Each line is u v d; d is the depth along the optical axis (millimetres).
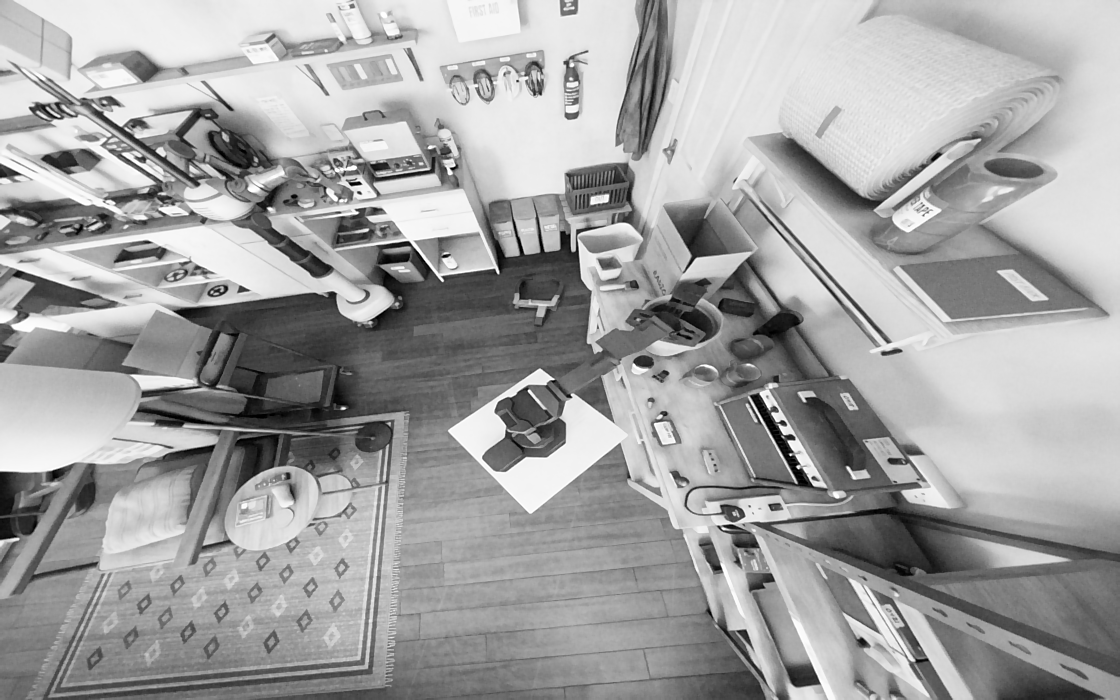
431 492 1695
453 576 1491
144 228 1741
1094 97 411
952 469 656
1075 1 410
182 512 1248
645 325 464
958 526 633
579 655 1308
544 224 2251
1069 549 488
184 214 1760
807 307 929
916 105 440
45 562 1696
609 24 1413
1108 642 392
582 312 2223
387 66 1467
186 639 1458
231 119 1614
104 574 1633
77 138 1608
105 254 2025
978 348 575
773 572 756
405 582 1496
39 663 1467
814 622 687
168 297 2356
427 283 2518
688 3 1164
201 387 1307
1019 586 425
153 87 1325
